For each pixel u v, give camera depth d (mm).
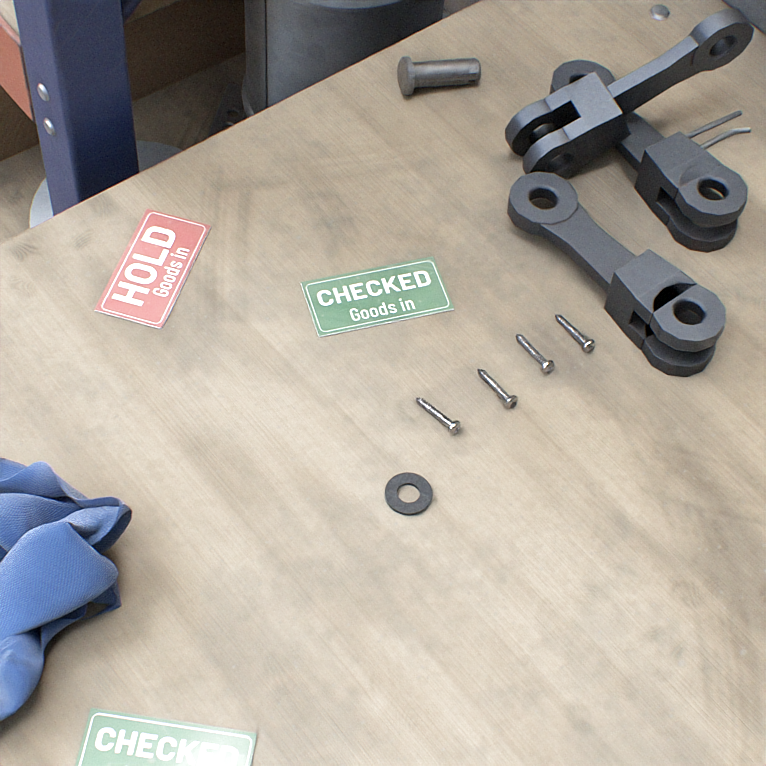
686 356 755
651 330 763
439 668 664
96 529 648
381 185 820
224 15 1320
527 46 886
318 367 751
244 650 664
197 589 679
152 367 745
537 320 774
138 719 643
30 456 713
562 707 657
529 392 749
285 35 1115
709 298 750
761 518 716
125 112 816
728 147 850
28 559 634
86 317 760
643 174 814
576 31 896
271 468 717
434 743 645
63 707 645
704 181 796
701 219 786
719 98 871
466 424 736
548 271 793
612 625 680
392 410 739
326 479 715
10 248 782
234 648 664
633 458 731
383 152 833
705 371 762
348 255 791
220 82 1346
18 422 723
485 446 730
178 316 763
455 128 846
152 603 674
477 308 777
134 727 641
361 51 1112
